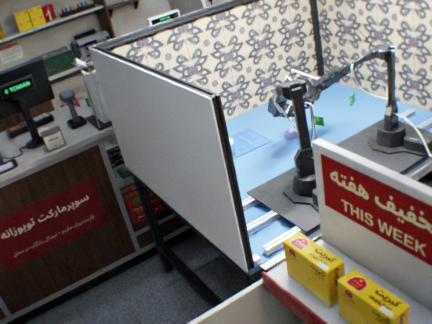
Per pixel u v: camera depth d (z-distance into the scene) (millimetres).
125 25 4197
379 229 705
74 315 2650
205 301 2570
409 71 2401
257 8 2603
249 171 2222
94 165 2533
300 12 2769
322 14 2775
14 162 2359
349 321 681
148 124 1886
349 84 2840
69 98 2536
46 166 2386
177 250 2997
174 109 1585
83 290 2802
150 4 4251
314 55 2939
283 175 2068
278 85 1800
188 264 2862
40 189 2414
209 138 1442
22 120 3726
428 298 666
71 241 2609
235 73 2673
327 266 693
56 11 3825
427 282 655
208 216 1738
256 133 2533
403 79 2459
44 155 2366
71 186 2501
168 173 1928
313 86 2224
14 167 2302
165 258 2796
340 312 693
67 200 2515
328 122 2493
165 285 2739
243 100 2765
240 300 808
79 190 2534
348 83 2843
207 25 2477
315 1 2763
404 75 2441
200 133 1484
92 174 2544
